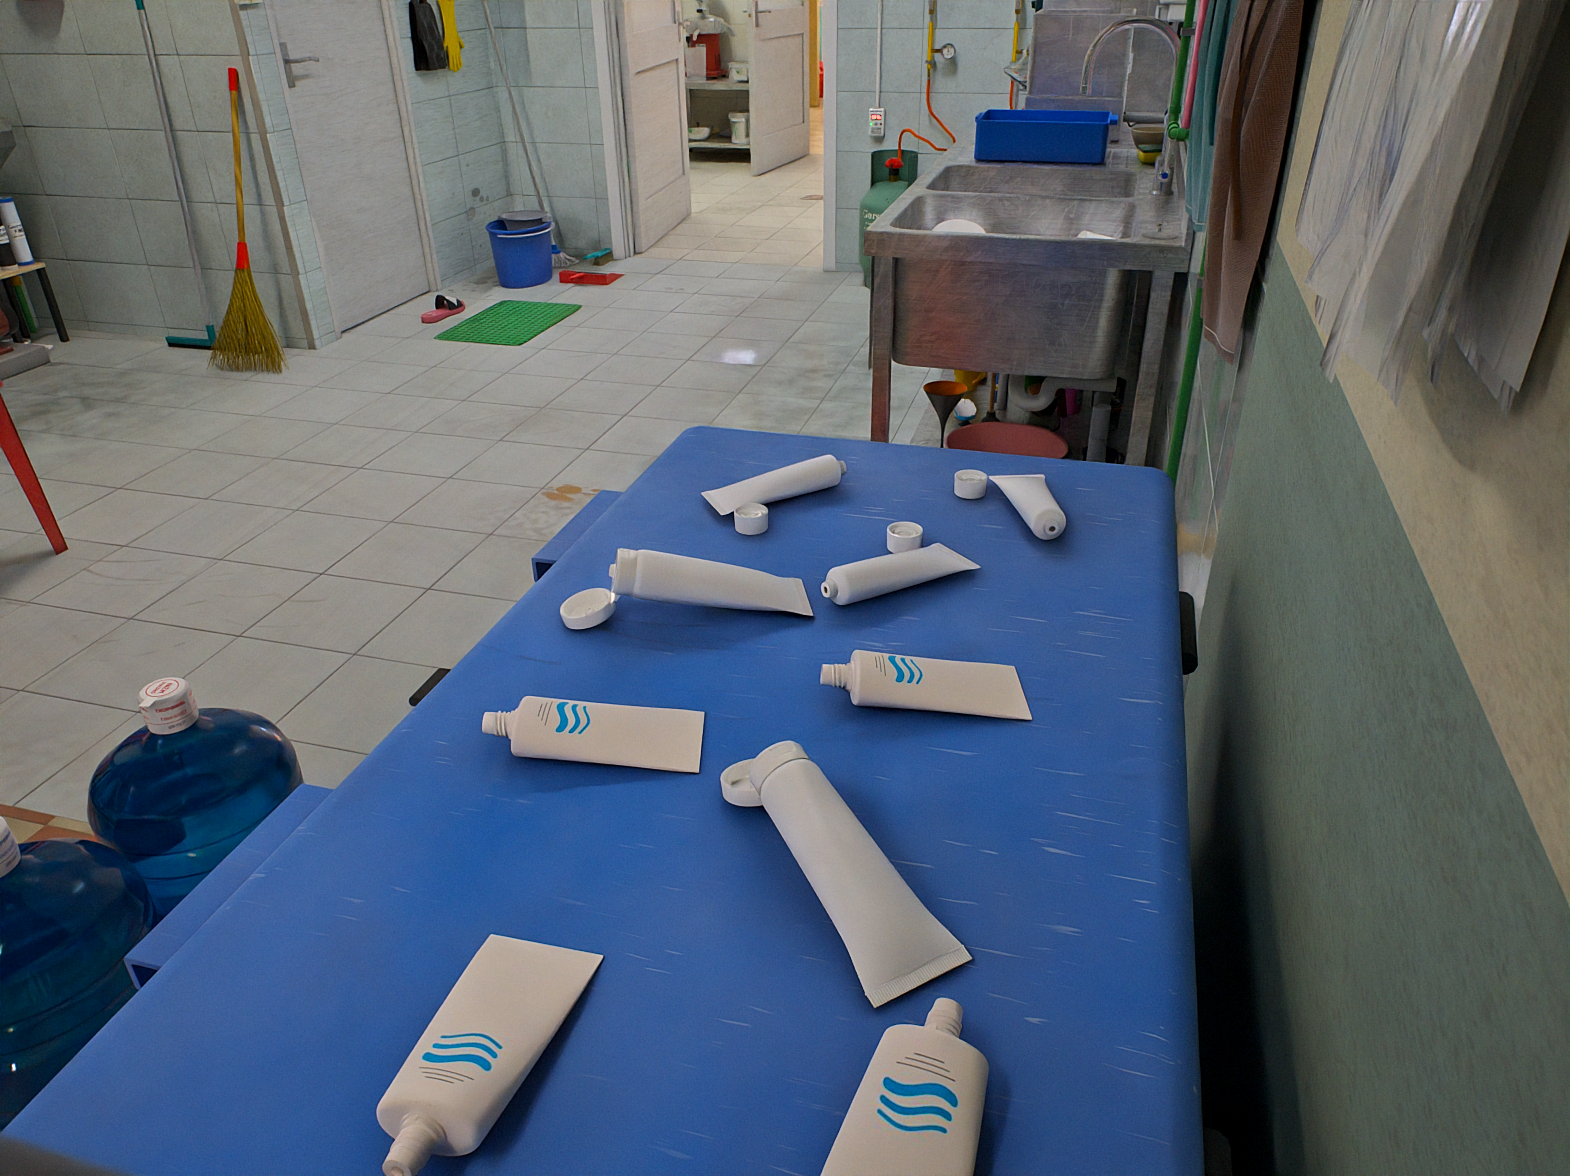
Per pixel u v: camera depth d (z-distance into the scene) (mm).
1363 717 528
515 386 3992
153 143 4157
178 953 533
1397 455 527
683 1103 456
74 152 4271
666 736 661
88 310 4622
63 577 2787
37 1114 456
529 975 506
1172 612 798
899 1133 424
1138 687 709
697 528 915
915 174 4856
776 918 543
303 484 3265
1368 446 584
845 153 5113
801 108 8293
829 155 5129
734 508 926
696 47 8139
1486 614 390
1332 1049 509
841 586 785
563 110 5377
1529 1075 314
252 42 3883
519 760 653
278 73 4019
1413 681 461
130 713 2275
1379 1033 447
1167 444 2051
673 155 6216
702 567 777
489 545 2908
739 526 903
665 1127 446
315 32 4227
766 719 685
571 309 4840
